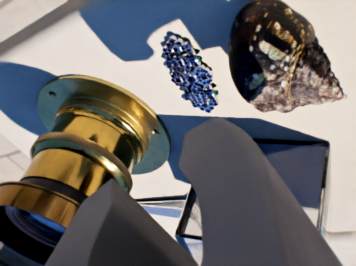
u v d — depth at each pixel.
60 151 0.277
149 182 0.370
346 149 0.269
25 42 0.290
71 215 0.245
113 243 0.133
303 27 0.204
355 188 0.294
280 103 0.211
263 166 0.108
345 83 0.232
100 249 0.126
